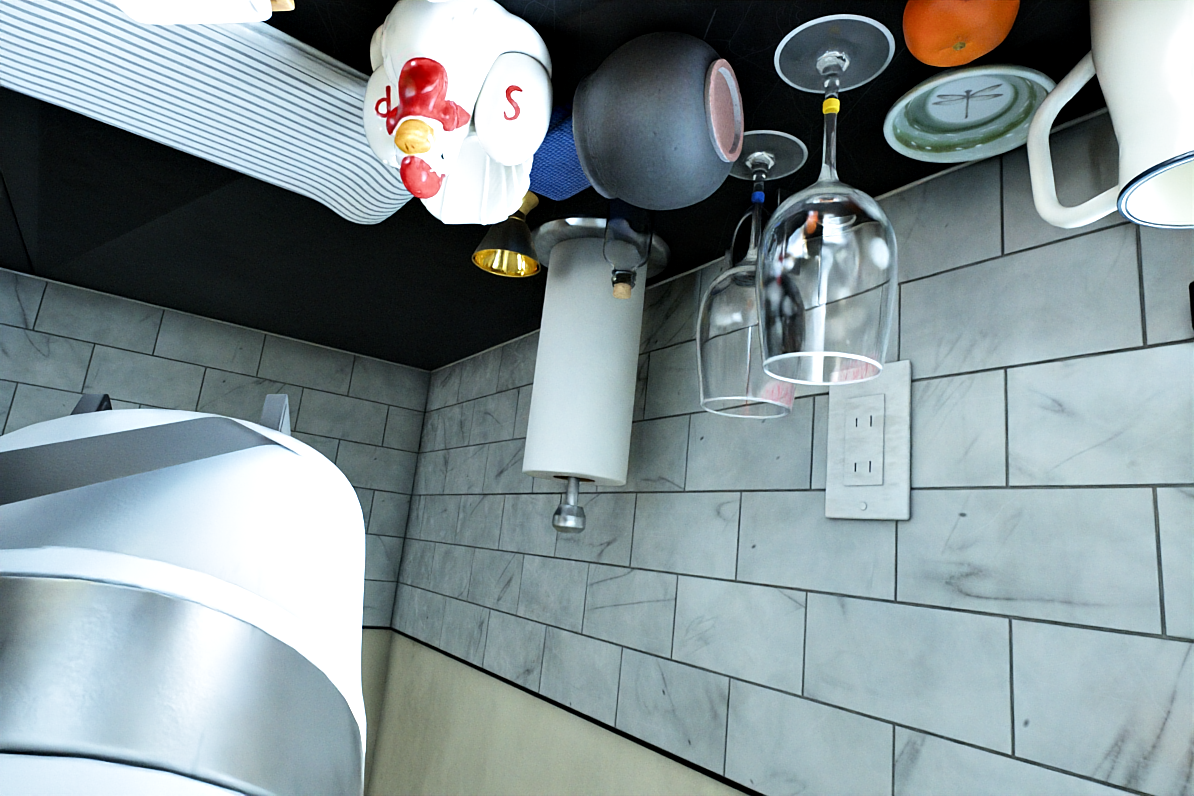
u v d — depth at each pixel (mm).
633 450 791
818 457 581
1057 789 398
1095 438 419
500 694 933
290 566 109
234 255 885
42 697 67
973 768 436
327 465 136
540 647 863
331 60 490
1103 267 435
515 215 641
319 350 1277
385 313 1051
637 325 701
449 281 890
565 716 805
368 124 442
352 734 97
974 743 438
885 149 522
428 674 1129
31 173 721
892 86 456
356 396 1303
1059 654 411
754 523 623
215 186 703
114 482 107
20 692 66
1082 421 426
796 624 565
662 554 714
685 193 418
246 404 1200
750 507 631
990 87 434
